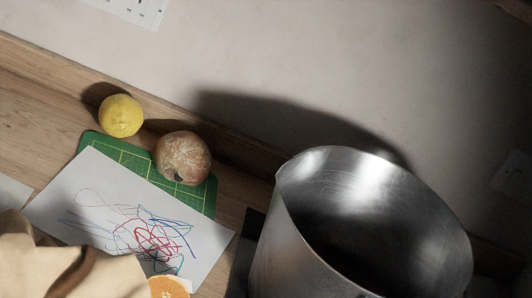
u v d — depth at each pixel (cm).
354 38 143.3
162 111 155.4
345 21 141.9
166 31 148.6
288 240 122.0
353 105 150.4
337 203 144.5
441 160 153.4
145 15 146.3
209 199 149.8
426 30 140.2
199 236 142.1
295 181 136.8
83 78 154.3
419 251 140.8
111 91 154.8
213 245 142.0
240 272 139.5
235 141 156.3
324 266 117.3
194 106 156.1
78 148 147.6
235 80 151.7
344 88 148.9
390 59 144.3
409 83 146.1
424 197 139.8
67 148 146.6
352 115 151.5
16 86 153.5
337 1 140.2
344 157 139.6
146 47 151.0
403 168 140.4
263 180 159.5
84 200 138.5
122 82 155.1
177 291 127.2
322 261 117.0
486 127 148.1
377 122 151.4
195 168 147.8
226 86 152.6
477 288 157.6
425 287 137.8
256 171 159.1
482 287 158.1
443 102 147.0
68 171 142.1
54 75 155.0
